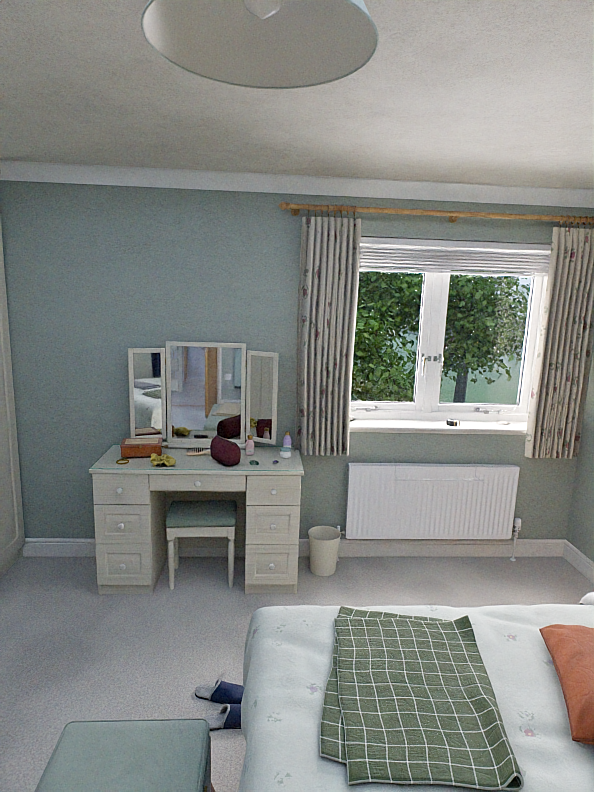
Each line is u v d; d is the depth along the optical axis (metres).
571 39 1.301
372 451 3.322
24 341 3.054
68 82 1.685
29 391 3.113
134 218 2.957
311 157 2.507
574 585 3.185
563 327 3.107
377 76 1.559
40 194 2.901
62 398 3.133
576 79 1.533
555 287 3.063
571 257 3.030
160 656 2.448
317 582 3.122
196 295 3.062
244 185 2.938
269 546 2.902
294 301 3.104
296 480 2.835
